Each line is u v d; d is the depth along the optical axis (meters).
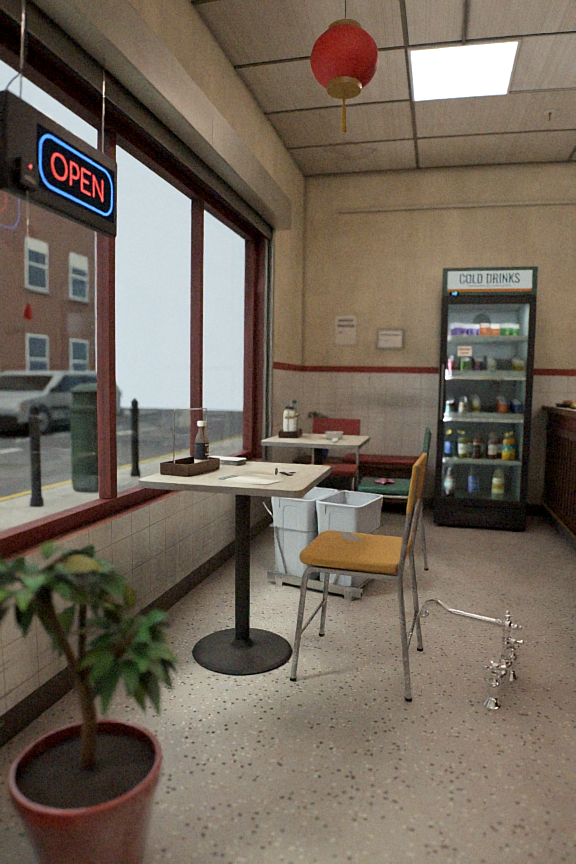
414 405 4.962
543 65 3.087
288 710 1.864
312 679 2.070
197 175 2.710
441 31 2.821
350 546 2.131
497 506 4.229
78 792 1.120
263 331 4.004
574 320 4.575
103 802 1.103
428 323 4.870
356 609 2.736
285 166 4.384
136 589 2.387
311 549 2.085
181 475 2.095
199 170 2.719
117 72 1.902
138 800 1.111
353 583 2.868
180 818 1.368
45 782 1.146
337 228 4.990
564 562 3.491
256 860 1.243
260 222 3.684
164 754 1.618
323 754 1.635
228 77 3.143
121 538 2.256
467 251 4.736
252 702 1.909
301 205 4.938
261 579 3.141
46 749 1.270
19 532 1.765
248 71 3.264
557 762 1.588
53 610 1.106
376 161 4.616
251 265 3.922
